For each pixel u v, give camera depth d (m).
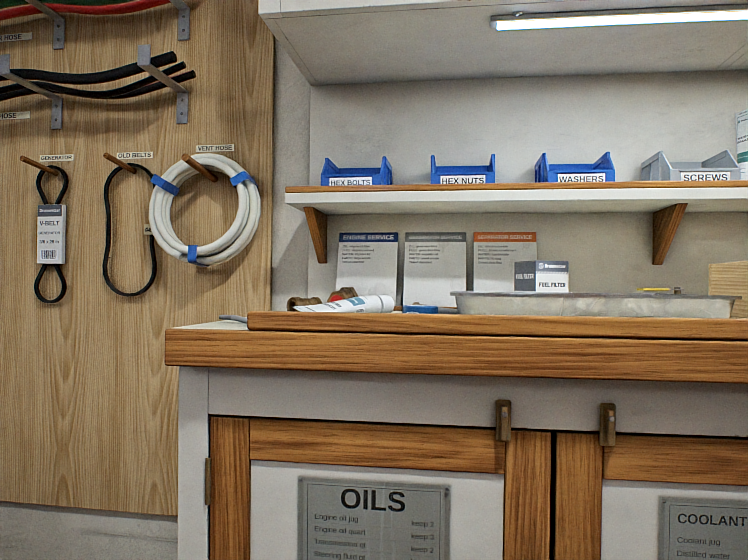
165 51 1.188
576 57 0.987
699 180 0.899
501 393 0.559
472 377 0.563
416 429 0.571
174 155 1.183
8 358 1.238
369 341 0.547
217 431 0.602
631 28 0.872
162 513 1.182
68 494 1.214
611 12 0.813
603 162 0.982
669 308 0.607
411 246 1.106
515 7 0.813
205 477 0.599
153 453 1.185
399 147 1.119
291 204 0.997
